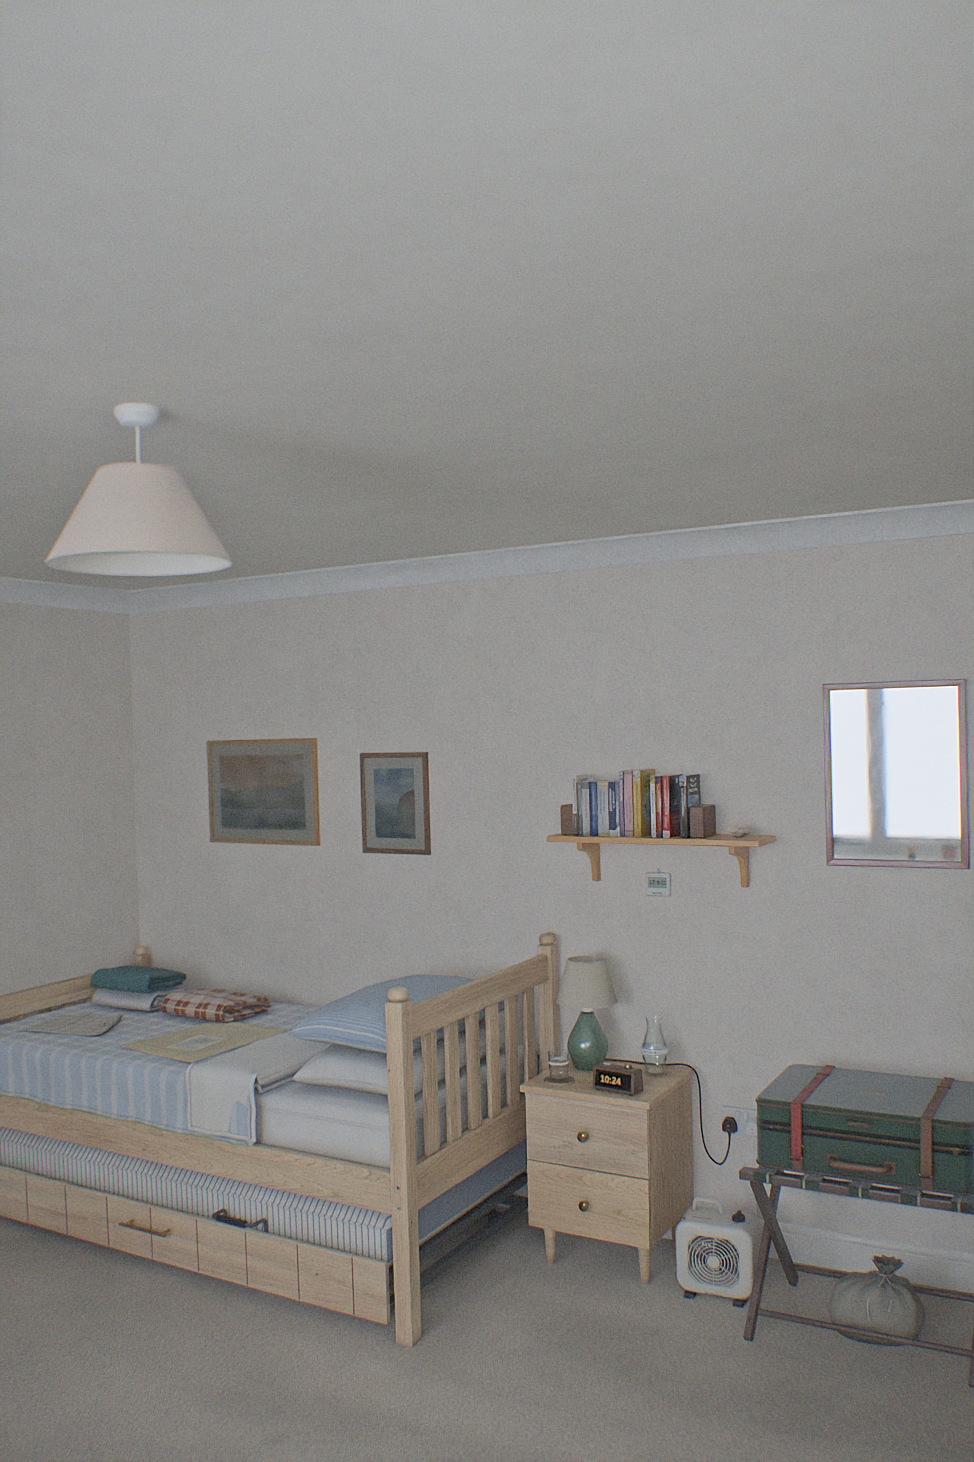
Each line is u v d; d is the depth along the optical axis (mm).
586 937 4115
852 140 1245
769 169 1312
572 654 4115
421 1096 3564
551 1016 4105
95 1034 4180
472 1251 3927
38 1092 4047
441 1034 3671
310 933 4704
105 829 5011
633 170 1310
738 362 2040
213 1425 2935
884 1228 3637
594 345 1931
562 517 3549
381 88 1123
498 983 3798
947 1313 3388
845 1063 3687
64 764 4827
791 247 1537
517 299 1711
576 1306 3525
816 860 3719
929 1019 3560
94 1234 3934
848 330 1877
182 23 1003
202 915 4982
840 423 2480
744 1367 3147
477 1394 3059
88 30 1006
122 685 5108
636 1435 2853
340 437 2500
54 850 4774
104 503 2118
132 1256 3932
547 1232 3807
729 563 3833
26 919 4647
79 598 4869
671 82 1125
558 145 1248
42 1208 4059
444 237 1483
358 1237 3430
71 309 1688
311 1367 3211
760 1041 3820
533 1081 3813
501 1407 2995
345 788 4602
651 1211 3601
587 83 1124
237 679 4856
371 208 1392
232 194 1341
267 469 2785
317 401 2219
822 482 3105
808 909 3735
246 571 4542
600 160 1285
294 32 1024
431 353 1952
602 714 4066
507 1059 3875
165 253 1502
